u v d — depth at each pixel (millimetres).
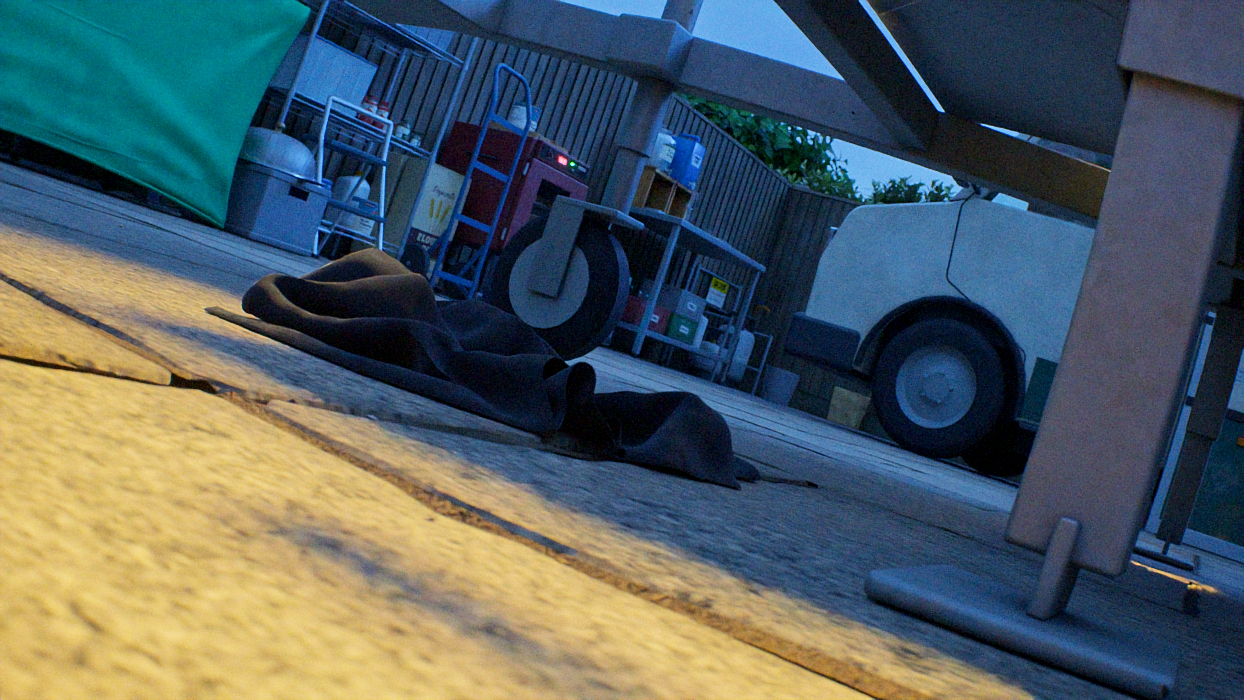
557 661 194
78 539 163
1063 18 1003
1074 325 376
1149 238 367
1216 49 356
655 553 331
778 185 9748
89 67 2850
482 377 588
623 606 254
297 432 346
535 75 6650
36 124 2740
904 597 358
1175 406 368
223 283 908
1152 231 367
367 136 5696
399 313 638
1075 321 376
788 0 1068
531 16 1553
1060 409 374
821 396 9572
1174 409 367
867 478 1247
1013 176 1443
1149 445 357
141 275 700
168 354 397
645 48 1485
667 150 7486
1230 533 4662
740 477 685
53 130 2792
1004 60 1184
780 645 267
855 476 1206
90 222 1164
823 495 788
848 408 9161
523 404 574
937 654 305
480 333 652
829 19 1110
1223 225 375
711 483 608
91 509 181
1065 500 369
